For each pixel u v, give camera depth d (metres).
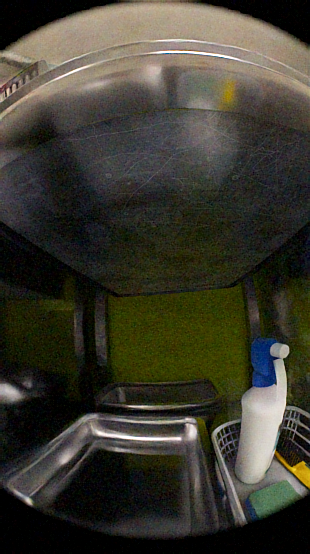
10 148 0.052
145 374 0.537
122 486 0.095
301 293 0.331
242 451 0.133
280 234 0.200
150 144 0.084
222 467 0.105
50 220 0.143
